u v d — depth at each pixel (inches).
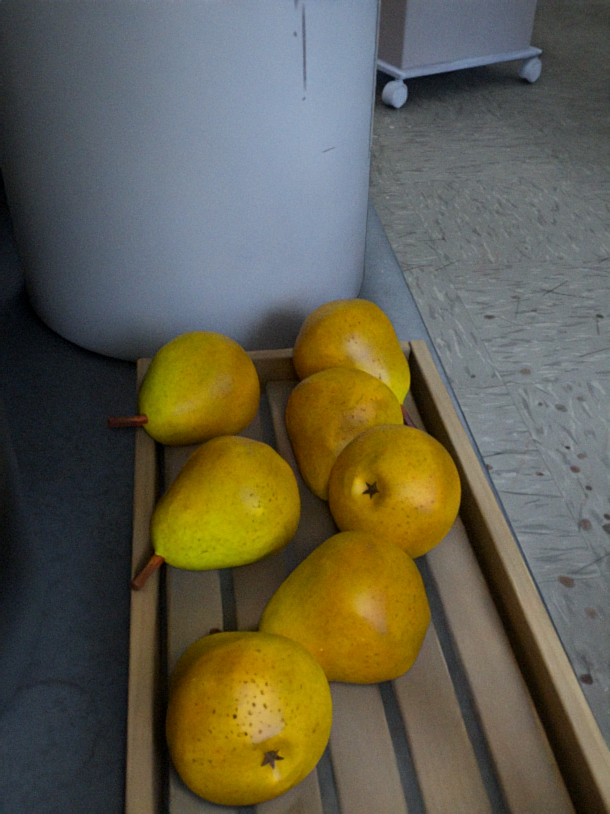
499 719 15.27
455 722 15.21
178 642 16.48
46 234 23.40
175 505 16.65
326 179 23.10
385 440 16.48
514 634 16.88
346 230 24.99
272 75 20.34
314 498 19.67
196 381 19.28
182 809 13.90
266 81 20.35
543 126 69.36
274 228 22.78
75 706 16.15
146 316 23.64
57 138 21.17
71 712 16.05
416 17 69.44
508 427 38.63
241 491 16.36
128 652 17.12
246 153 21.18
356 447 16.77
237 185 21.60
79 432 22.53
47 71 20.17
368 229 32.19
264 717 12.63
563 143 66.44
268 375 23.19
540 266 50.65
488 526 18.09
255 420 21.90
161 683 16.42
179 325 23.76
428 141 66.36
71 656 17.03
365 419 18.54
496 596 17.80
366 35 22.25
